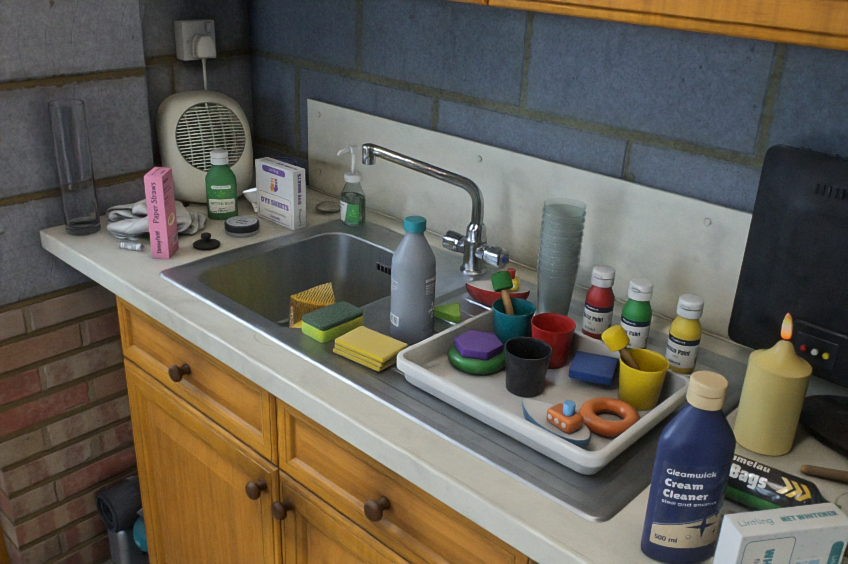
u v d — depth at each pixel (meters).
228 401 1.365
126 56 1.709
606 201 1.437
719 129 1.274
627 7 0.983
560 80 1.449
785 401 1.022
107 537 2.055
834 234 1.059
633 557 0.877
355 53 1.789
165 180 1.525
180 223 1.662
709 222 1.313
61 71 1.621
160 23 1.854
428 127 1.699
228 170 1.746
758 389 1.034
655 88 1.329
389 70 1.732
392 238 1.713
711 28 0.922
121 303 1.552
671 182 1.355
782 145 1.117
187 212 1.687
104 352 1.889
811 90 1.166
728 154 1.275
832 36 0.840
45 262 1.717
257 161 1.754
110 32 1.669
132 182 1.808
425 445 1.049
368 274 1.710
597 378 1.172
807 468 1.017
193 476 1.543
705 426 0.806
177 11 1.875
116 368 1.927
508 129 1.558
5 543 1.953
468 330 1.290
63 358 1.818
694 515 0.842
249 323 1.332
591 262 1.495
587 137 1.442
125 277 1.486
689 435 0.809
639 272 1.430
